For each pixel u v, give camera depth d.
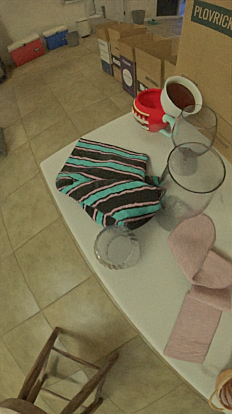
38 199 1.082
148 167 0.376
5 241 0.939
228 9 0.164
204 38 0.235
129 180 0.301
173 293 0.280
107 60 1.529
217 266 0.283
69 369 0.674
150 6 2.609
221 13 0.176
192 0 0.188
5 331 0.698
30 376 0.376
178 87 0.304
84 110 1.449
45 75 1.742
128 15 2.583
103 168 0.337
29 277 0.873
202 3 0.182
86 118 1.406
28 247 0.947
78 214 0.324
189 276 0.262
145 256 0.303
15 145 1.258
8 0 1.061
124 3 2.531
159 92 0.376
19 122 1.374
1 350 0.632
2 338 0.673
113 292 0.274
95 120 1.399
